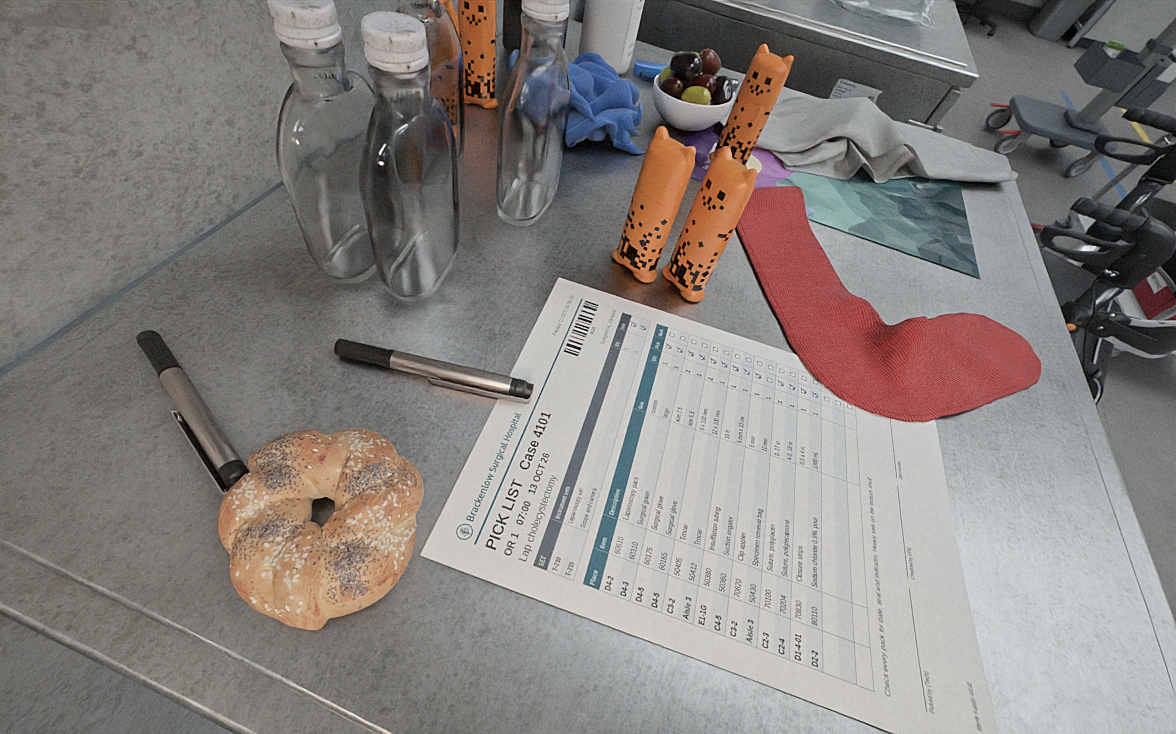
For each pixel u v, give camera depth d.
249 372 0.281
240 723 0.194
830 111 0.538
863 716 0.222
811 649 0.236
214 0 0.347
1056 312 0.434
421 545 0.239
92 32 0.292
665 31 0.892
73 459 0.240
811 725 0.218
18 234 0.296
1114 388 1.892
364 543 0.214
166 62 0.333
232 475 0.235
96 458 0.242
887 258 0.439
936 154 0.551
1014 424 0.342
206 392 0.270
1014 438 0.335
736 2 0.829
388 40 0.216
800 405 0.323
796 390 0.330
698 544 0.258
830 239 0.444
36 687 0.432
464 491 0.257
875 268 0.428
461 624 0.222
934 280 0.430
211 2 0.345
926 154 0.546
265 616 0.213
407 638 0.216
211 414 0.255
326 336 0.304
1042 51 4.427
